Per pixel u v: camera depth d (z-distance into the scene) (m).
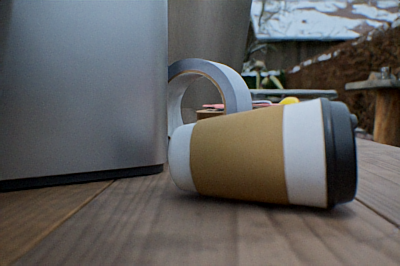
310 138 0.174
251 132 0.188
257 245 0.148
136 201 0.214
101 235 0.158
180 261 0.133
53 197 0.222
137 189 0.243
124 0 0.262
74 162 0.252
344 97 4.980
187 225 0.172
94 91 0.255
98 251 0.141
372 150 0.453
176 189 0.244
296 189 0.181
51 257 0.136
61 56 0.242
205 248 0.145
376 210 0.199
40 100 0.237
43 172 0.241
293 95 8.005
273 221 0.178
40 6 0.232
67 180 0.254
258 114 0.196
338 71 5.201
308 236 0.158
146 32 0.274
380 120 2.675
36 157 0.238
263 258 0.135
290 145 0.177
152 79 0.280
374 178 0.282
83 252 0.140
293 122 0.182
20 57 0.228
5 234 0.159
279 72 8.734
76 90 0.249
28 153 0.235
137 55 0.271
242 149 0.187
